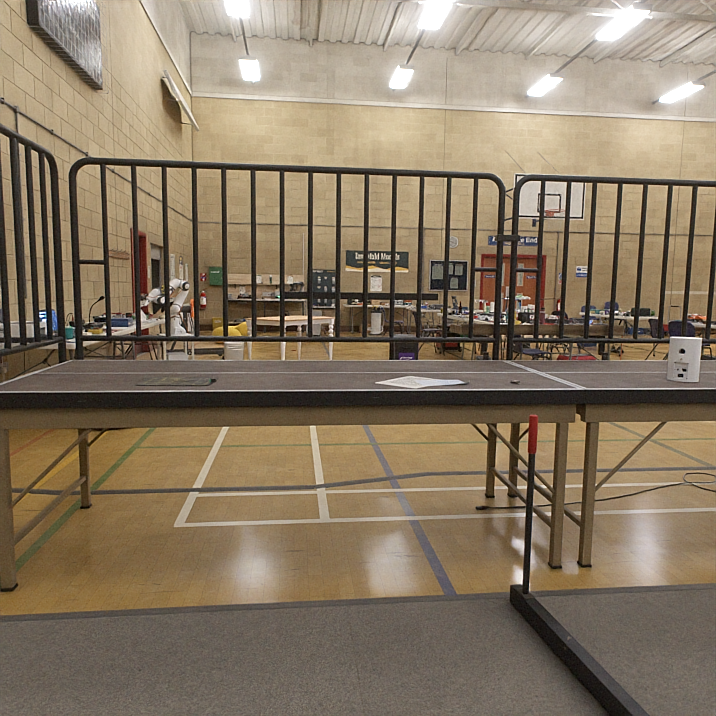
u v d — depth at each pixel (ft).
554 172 54.124
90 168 25.306
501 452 14.771
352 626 7.088
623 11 36.341
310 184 10.758
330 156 51.727
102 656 6.457
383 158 52.257
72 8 22.287
